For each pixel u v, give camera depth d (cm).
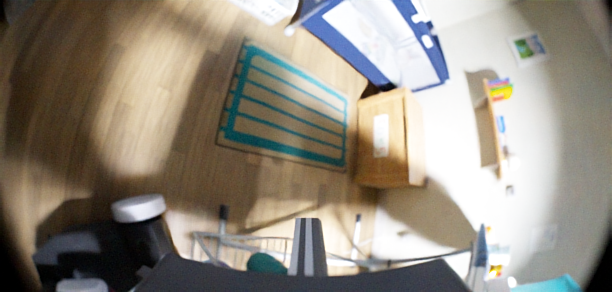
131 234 36.8
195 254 64.0
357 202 139.6
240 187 85.0
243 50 98.0
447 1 126.2
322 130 126.7
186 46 77.8
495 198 87.4
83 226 31.1
